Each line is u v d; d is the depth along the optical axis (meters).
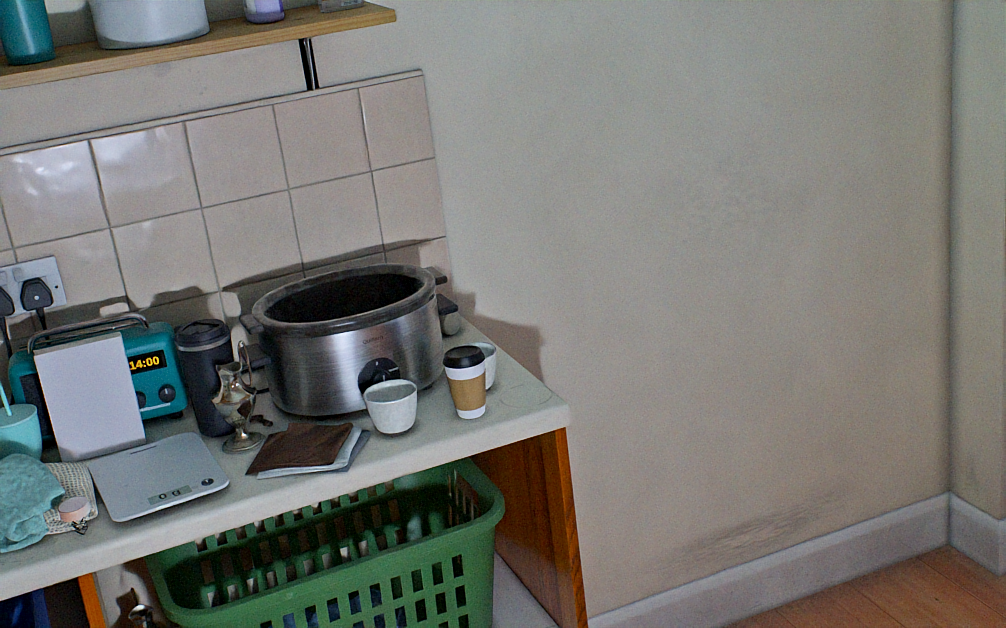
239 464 1.961
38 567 1.760
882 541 3.053
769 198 2.665
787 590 2.981
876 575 3.056
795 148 2.654
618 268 2.572
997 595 2.937
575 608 2.167
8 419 1.993
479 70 2.334
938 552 3.116
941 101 2.765
